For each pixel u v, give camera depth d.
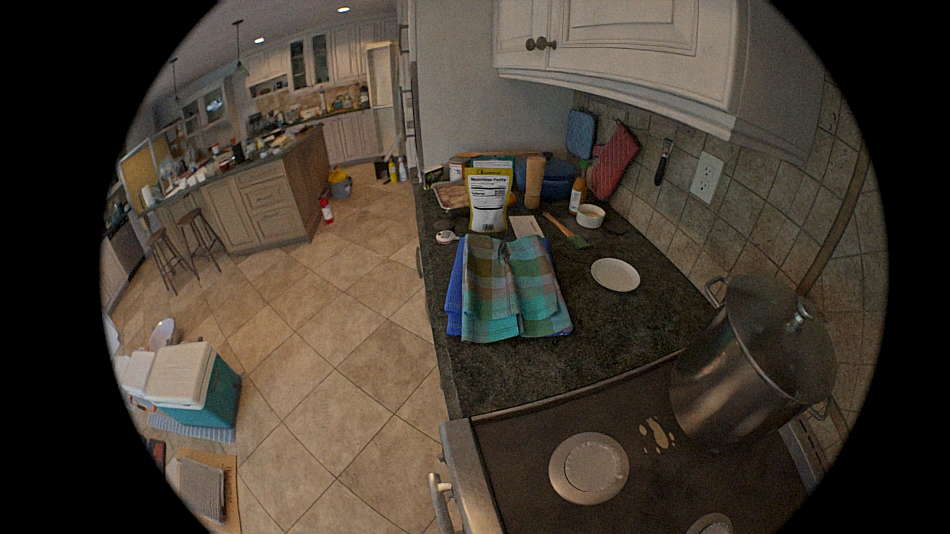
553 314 0.543
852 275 0.218
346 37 2.825
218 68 2.314
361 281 1.970
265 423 1.074
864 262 0.188
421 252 0.761
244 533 0.534
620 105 0.762
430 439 1.158
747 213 0.458
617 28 0.297
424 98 0.885
